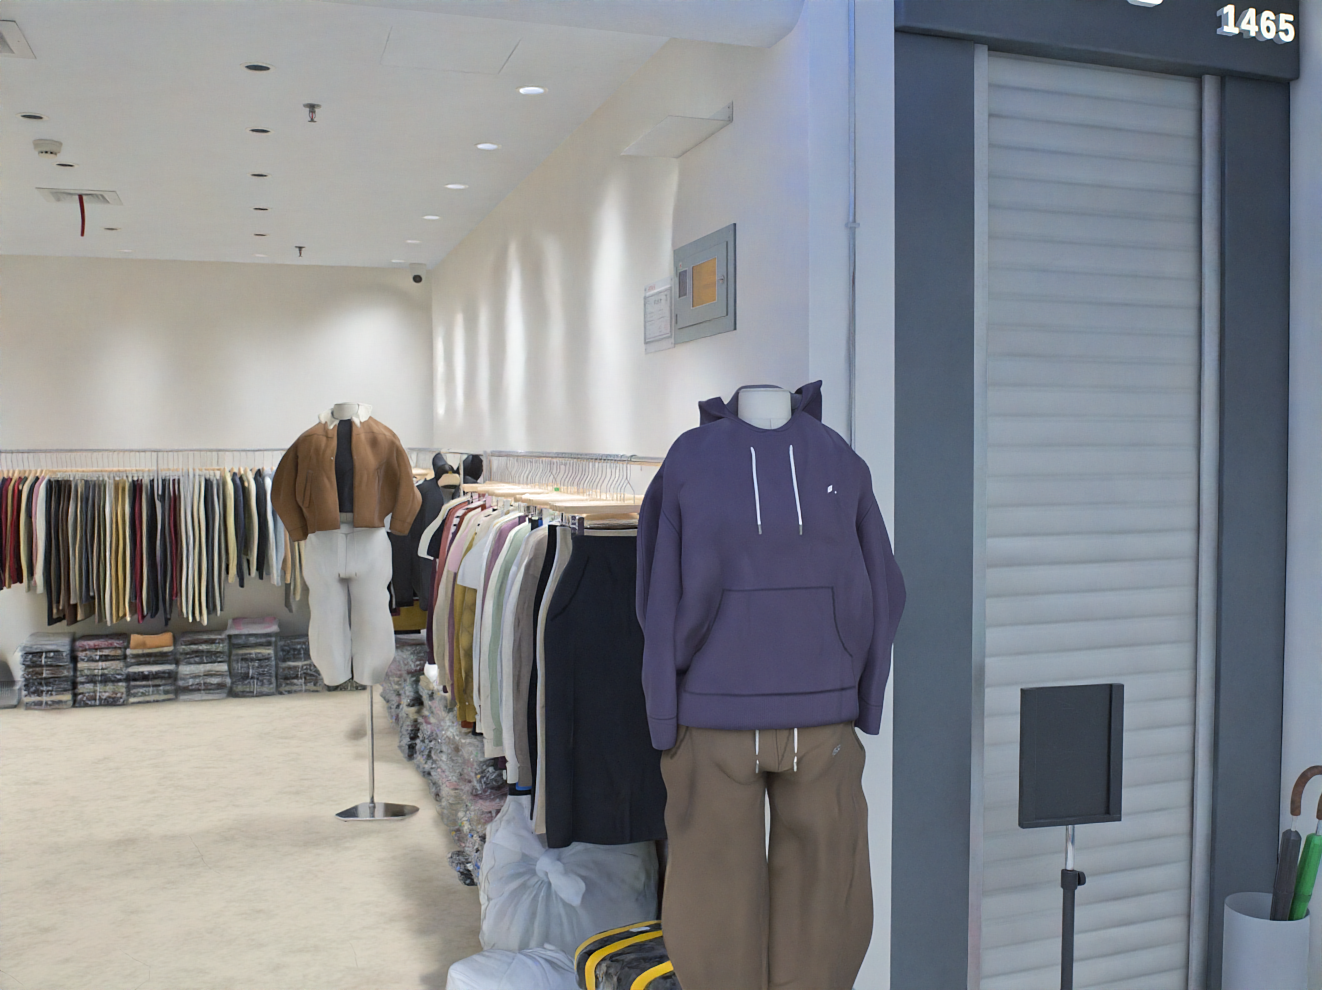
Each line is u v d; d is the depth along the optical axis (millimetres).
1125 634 3132
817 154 2752
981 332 2929
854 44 2755
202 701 7697
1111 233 3077
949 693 2911
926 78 2836
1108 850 3145
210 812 5377
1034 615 3039
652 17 2725
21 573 7381
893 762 2868
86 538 7443
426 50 3744
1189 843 3227
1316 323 3128
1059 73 3011
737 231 3158
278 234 7060
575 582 3074
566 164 4863
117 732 6856
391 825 5210
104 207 6182
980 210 2917
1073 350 3051
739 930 2421
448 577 4296
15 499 7264
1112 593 3123
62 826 5156
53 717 7219
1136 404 3118
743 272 3124
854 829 2451
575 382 4772
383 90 4169
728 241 3198
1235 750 3204
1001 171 2971
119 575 7500
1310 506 3157
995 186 2962
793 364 2843
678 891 2444
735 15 2743
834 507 2379
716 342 3314
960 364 2890
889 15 2800
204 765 6165
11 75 3922
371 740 5405
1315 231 3124
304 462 5224
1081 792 2756
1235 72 3105
